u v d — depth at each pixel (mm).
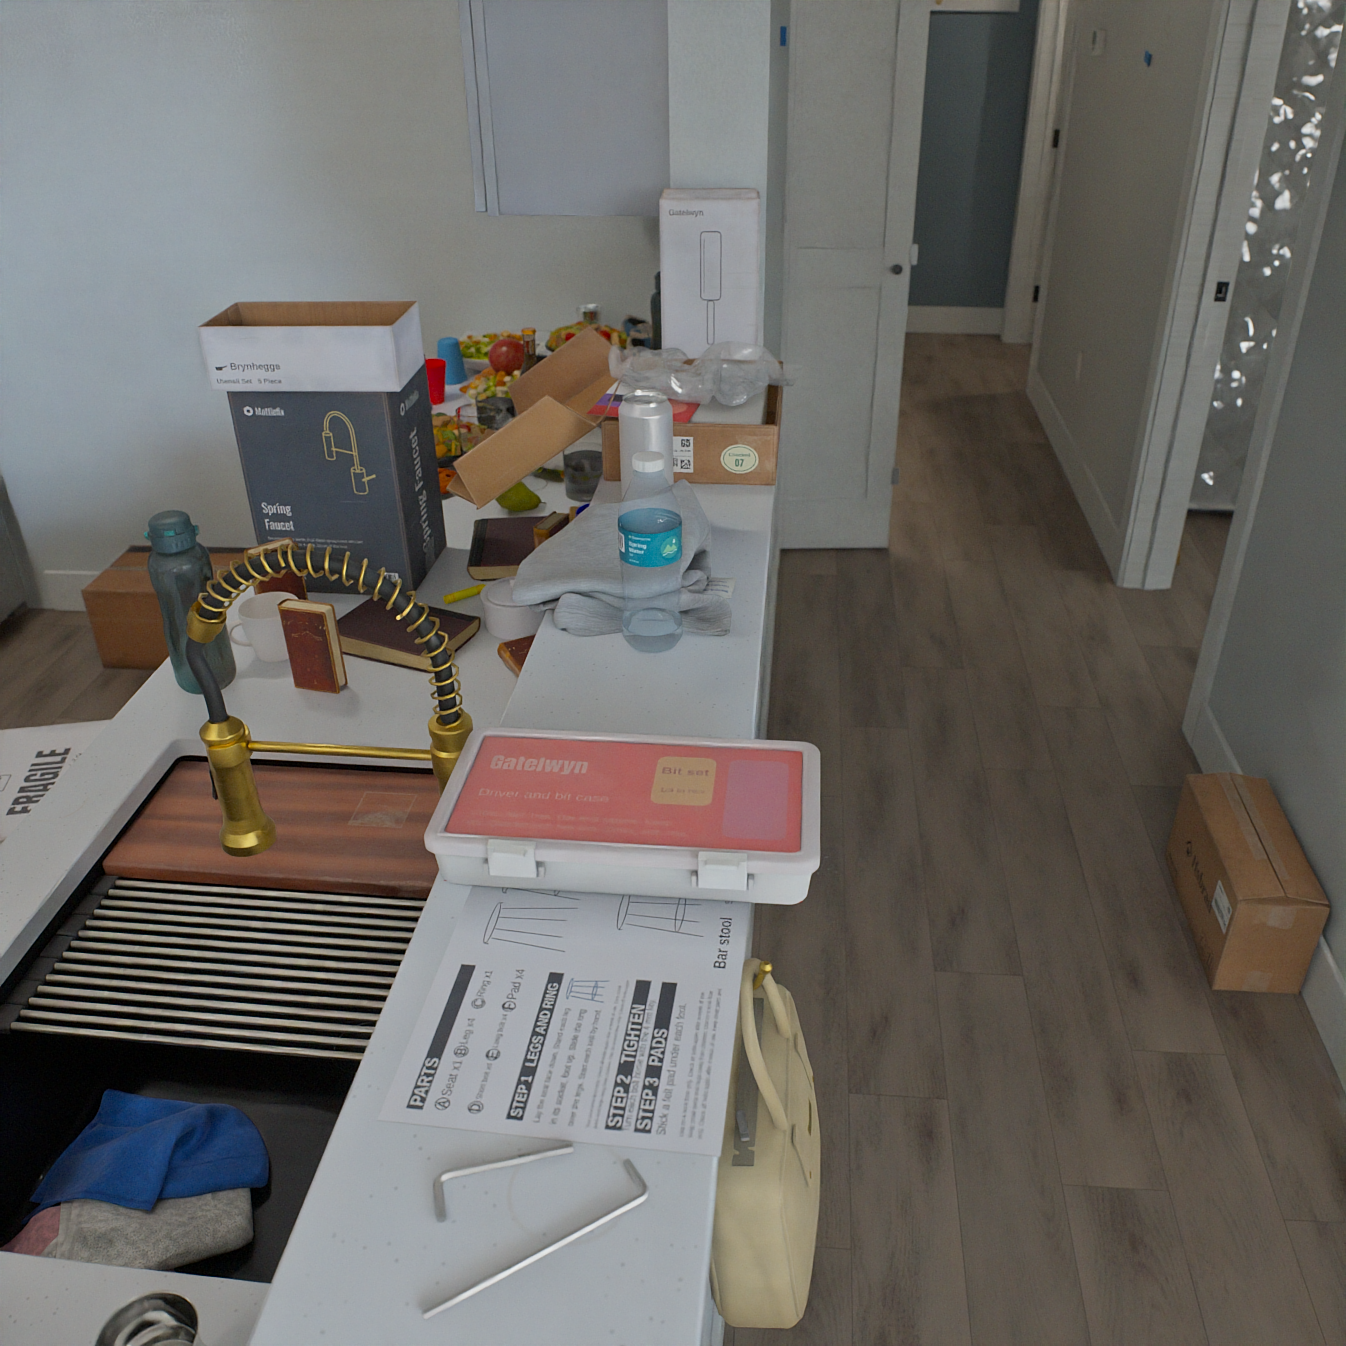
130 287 3275
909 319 6479
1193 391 3541
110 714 3308
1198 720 3075
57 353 3397
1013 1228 1947
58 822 1418
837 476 4012
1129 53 4002
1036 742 3149
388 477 1802
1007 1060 2248
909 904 2622
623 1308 639
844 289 3692
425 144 3009
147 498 3613
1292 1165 2035
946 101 5915
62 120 3057
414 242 3140
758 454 1597
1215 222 3302
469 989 840
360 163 3048
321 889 1389
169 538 1544
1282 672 2583
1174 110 3484
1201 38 3247
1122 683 3396
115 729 1589
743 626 1288
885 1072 2229
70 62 2980
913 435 5132
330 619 1620
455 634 1744
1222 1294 1837
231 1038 1459
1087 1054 2256
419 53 2899
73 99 3027
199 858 1414
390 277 3194
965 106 5918
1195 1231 1933
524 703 1161
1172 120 3502
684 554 1320
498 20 1843
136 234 3197
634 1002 829
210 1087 1395
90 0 2899
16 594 3651
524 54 1865
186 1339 847
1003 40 5747
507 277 3165
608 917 903
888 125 3447
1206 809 2506
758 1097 1146
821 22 3306
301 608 1603
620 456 1490
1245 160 3212
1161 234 3589
